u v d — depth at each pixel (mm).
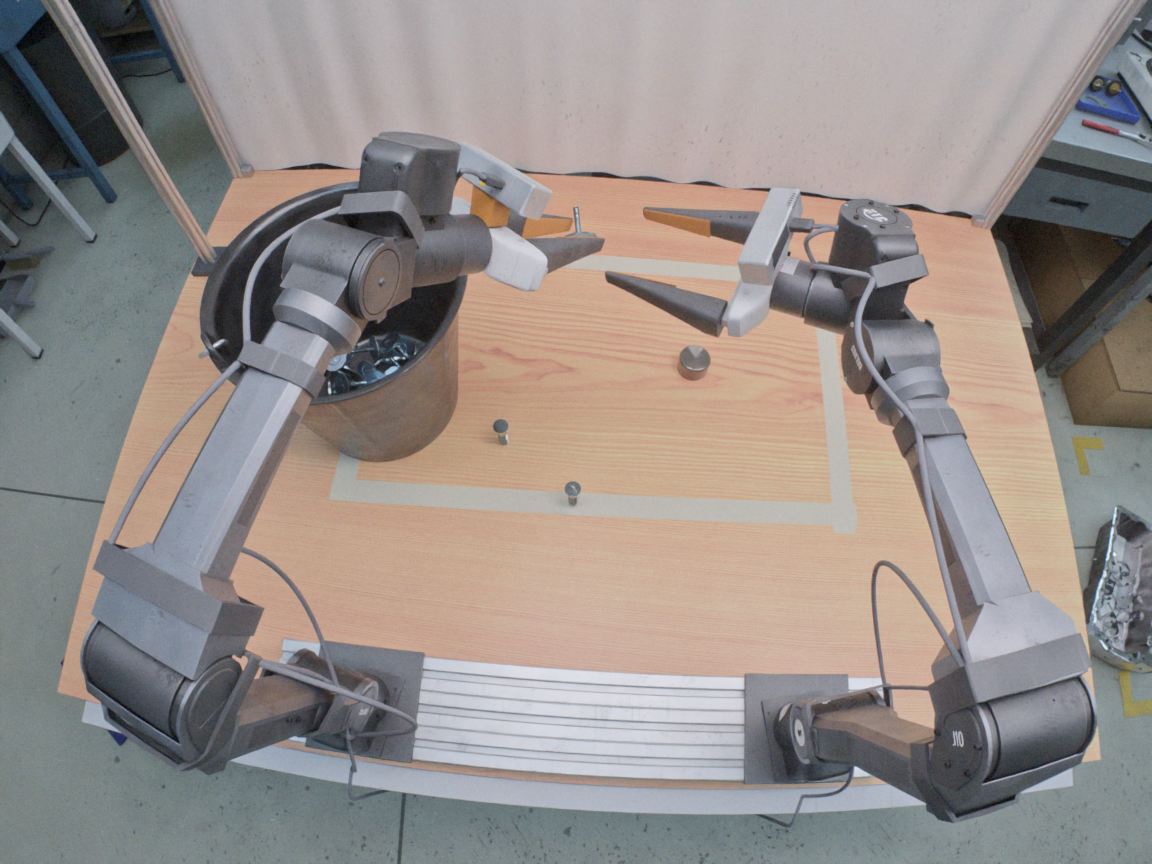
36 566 1514
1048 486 891
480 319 989
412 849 1287
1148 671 1402
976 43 816
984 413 944
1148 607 1479
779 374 962
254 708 417
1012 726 303
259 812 1296
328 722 513
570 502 851
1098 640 1425
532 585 814
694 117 1002
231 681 338
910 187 1094
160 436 886
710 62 910
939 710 349
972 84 887
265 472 353
